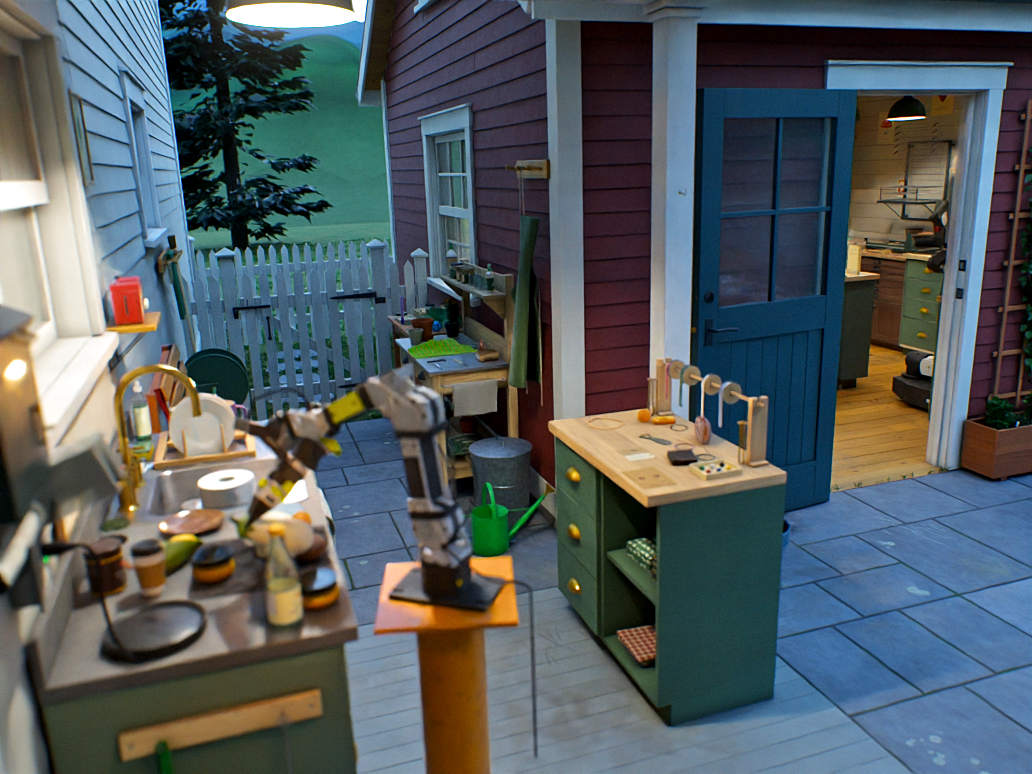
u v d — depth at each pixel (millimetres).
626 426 3052
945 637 3079
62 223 2317
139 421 2686
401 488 4684
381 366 5919
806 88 3842
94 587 1719
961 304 4464
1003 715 2651
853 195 8547
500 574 1745
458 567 1624
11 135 2230
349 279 5704
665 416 3157
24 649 1397
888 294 7526
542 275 3892
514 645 3116
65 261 2341
